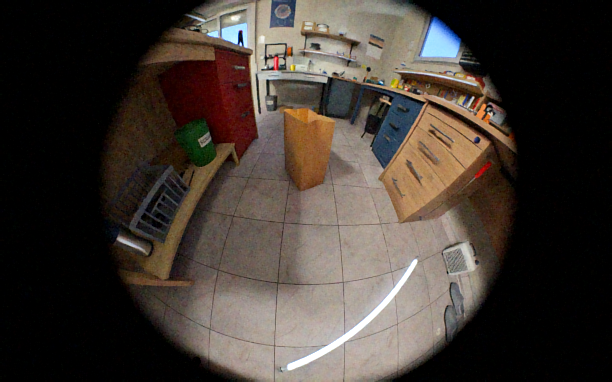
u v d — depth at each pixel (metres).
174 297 0.202
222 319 0.230
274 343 0.210
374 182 0.877
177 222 0.300
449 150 0.294
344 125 1.686
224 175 0.748
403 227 0.624
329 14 0.659
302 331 0.261
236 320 0.246
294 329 0.265
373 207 0.713
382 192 0.814
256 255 0.461
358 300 0.358
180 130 0.382
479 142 0.148
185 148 0.390
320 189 0.765
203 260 0.378
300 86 1.747
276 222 0.586
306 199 0.702
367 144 1.337
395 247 0.534
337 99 1.580
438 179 0.363
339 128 1.551
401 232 0.600
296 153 0.579
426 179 0.437
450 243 0.519
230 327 0.217
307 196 0.717
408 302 0.314
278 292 0.368
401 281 0.385
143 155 0.299
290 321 0.288
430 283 0.356
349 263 0.480
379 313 0.304
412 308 0.285
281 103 2.002
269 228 0.559
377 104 1.746
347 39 0.922
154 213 0.277
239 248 0.465
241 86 0.544
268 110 1.826
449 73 0.301
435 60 0.415
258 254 0.465
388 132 0.869
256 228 0.547
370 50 1.072
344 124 1.723
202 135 0.423
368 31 0.801
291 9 0.592
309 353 0.190
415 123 0.473
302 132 0.454
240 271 0.397
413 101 0.526
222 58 0.310
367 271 0.452
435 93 0.591
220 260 0.405
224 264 0.398
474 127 0.171
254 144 1.044
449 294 0.264
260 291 0.358
